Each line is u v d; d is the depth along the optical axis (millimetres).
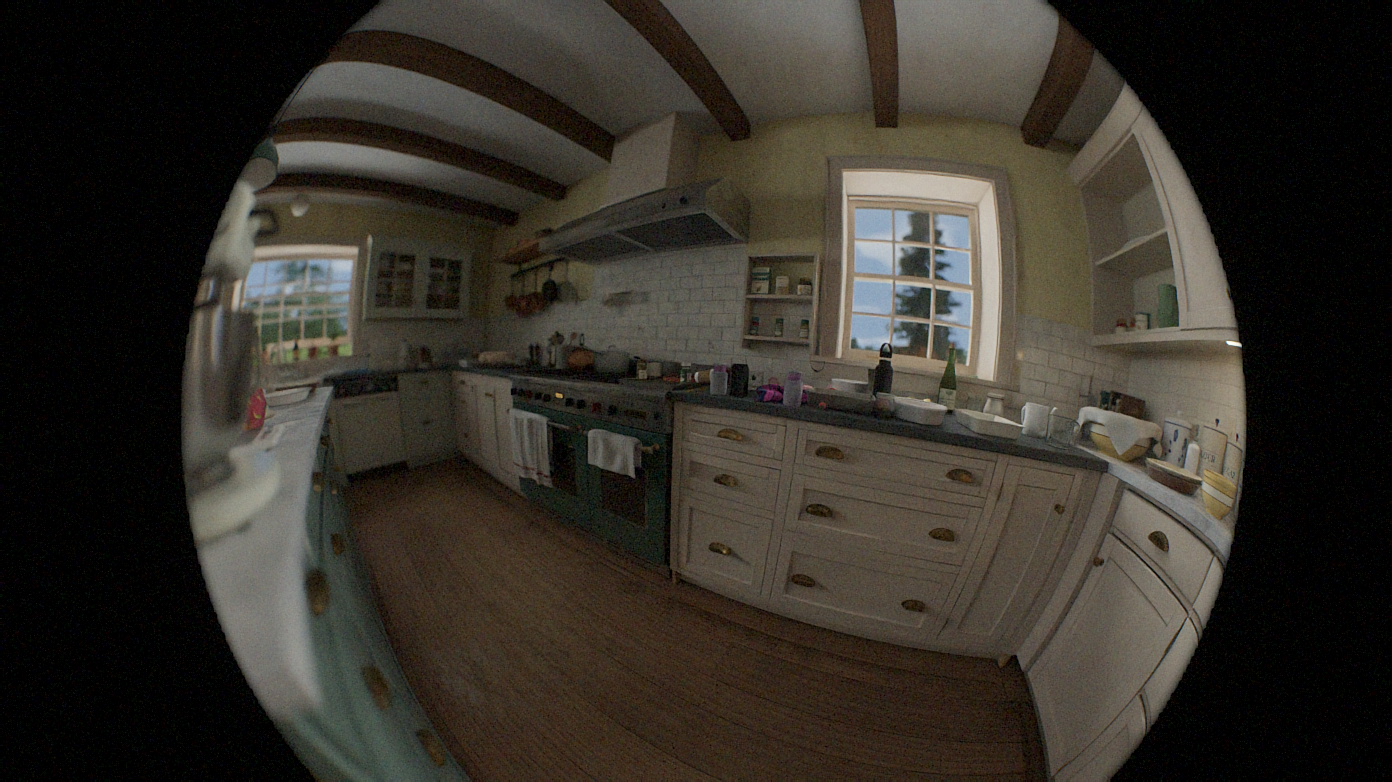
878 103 930
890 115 986
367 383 1633
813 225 1400
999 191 903
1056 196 747
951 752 473
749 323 1616
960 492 780
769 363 1638
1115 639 264
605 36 712
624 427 1294
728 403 1069
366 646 279
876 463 907
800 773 530
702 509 1220
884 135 1110
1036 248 890
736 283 1646
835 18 564
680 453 1226
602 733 627
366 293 1605
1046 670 491
